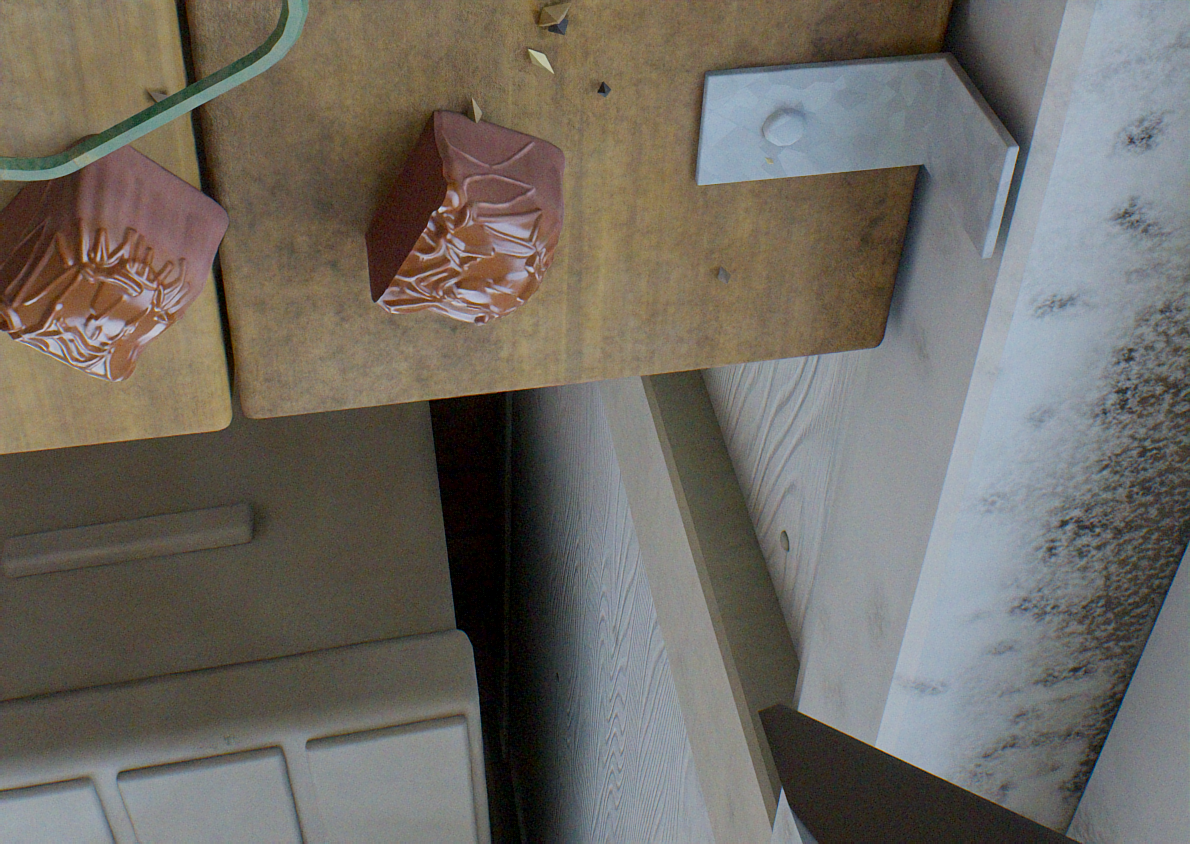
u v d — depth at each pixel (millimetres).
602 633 894
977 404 258
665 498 554
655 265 265
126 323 218
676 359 279
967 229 244
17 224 226
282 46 197
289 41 196
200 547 913
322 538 923
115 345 222
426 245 223
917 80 250
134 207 222
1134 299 248
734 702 466
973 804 65
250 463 976
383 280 232
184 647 857
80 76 222
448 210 220
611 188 253
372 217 247
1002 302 245
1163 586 300
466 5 227
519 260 227
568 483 1001
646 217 258
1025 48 228
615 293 267
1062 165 228
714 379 566
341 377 266
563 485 1027
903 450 291
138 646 858
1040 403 259
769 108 247
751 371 511
